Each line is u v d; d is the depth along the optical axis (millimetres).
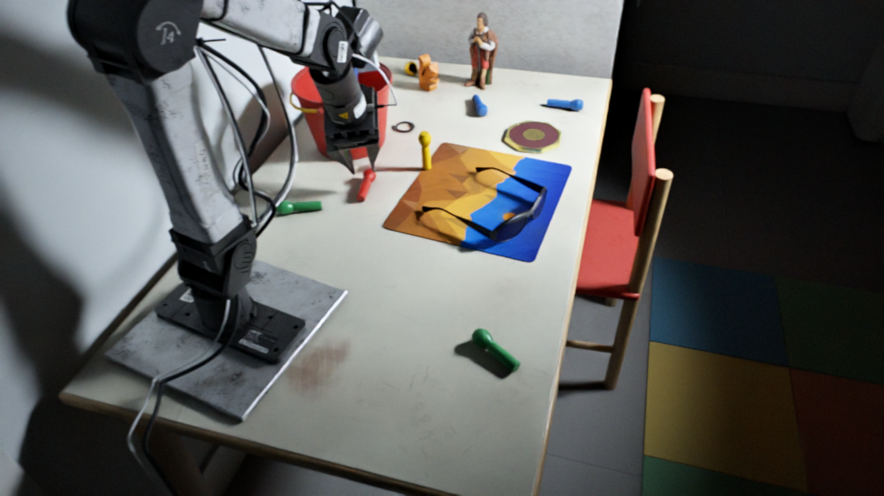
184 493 913
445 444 659
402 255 886
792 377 1335
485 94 1239
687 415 1273
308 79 1077
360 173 1043
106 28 517
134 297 868
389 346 761
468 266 865
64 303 752
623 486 1168
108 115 770
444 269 861
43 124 683
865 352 1380
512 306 805
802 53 2088
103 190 782
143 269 877
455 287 834
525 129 1119
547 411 686
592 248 1222
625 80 2309
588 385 1341
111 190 795
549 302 809
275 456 663
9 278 674
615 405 1302
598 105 1192
